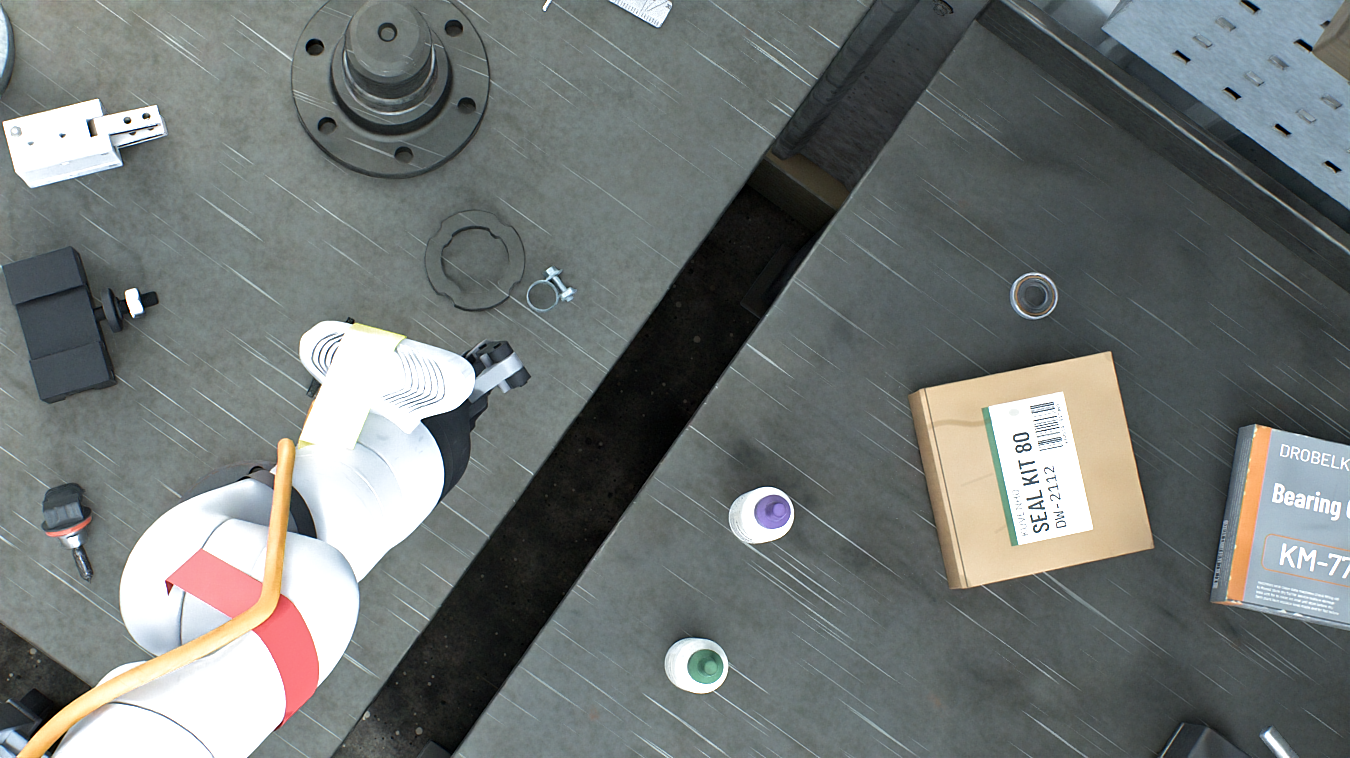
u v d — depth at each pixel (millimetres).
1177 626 1457
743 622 1423
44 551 1416
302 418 1444
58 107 1447
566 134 1485
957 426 1417
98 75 1453
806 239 2379
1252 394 1480
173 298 1443
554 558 2310
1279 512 1442
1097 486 1424
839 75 1891
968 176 1473
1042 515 1418
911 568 1440
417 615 1439
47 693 2236
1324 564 1442
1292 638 1465
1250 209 1472
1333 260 1460
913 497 1445
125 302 1420
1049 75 1487
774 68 1507
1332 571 1442
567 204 1480
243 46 1466
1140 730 1446
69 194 1442
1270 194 1434
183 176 1452
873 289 1457
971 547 1410
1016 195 1476
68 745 921
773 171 2266
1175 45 1324
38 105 1446
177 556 991
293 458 1066
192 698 939
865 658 1430
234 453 1437
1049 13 1556
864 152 2103
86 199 1443
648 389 2341
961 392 1420
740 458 1435
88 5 1457
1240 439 1467
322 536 1066
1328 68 1228
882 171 1467
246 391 1442
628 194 1485
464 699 2284
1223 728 1453
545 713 1402
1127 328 1475
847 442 1444
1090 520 1421
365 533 1073
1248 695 1457
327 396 1117
